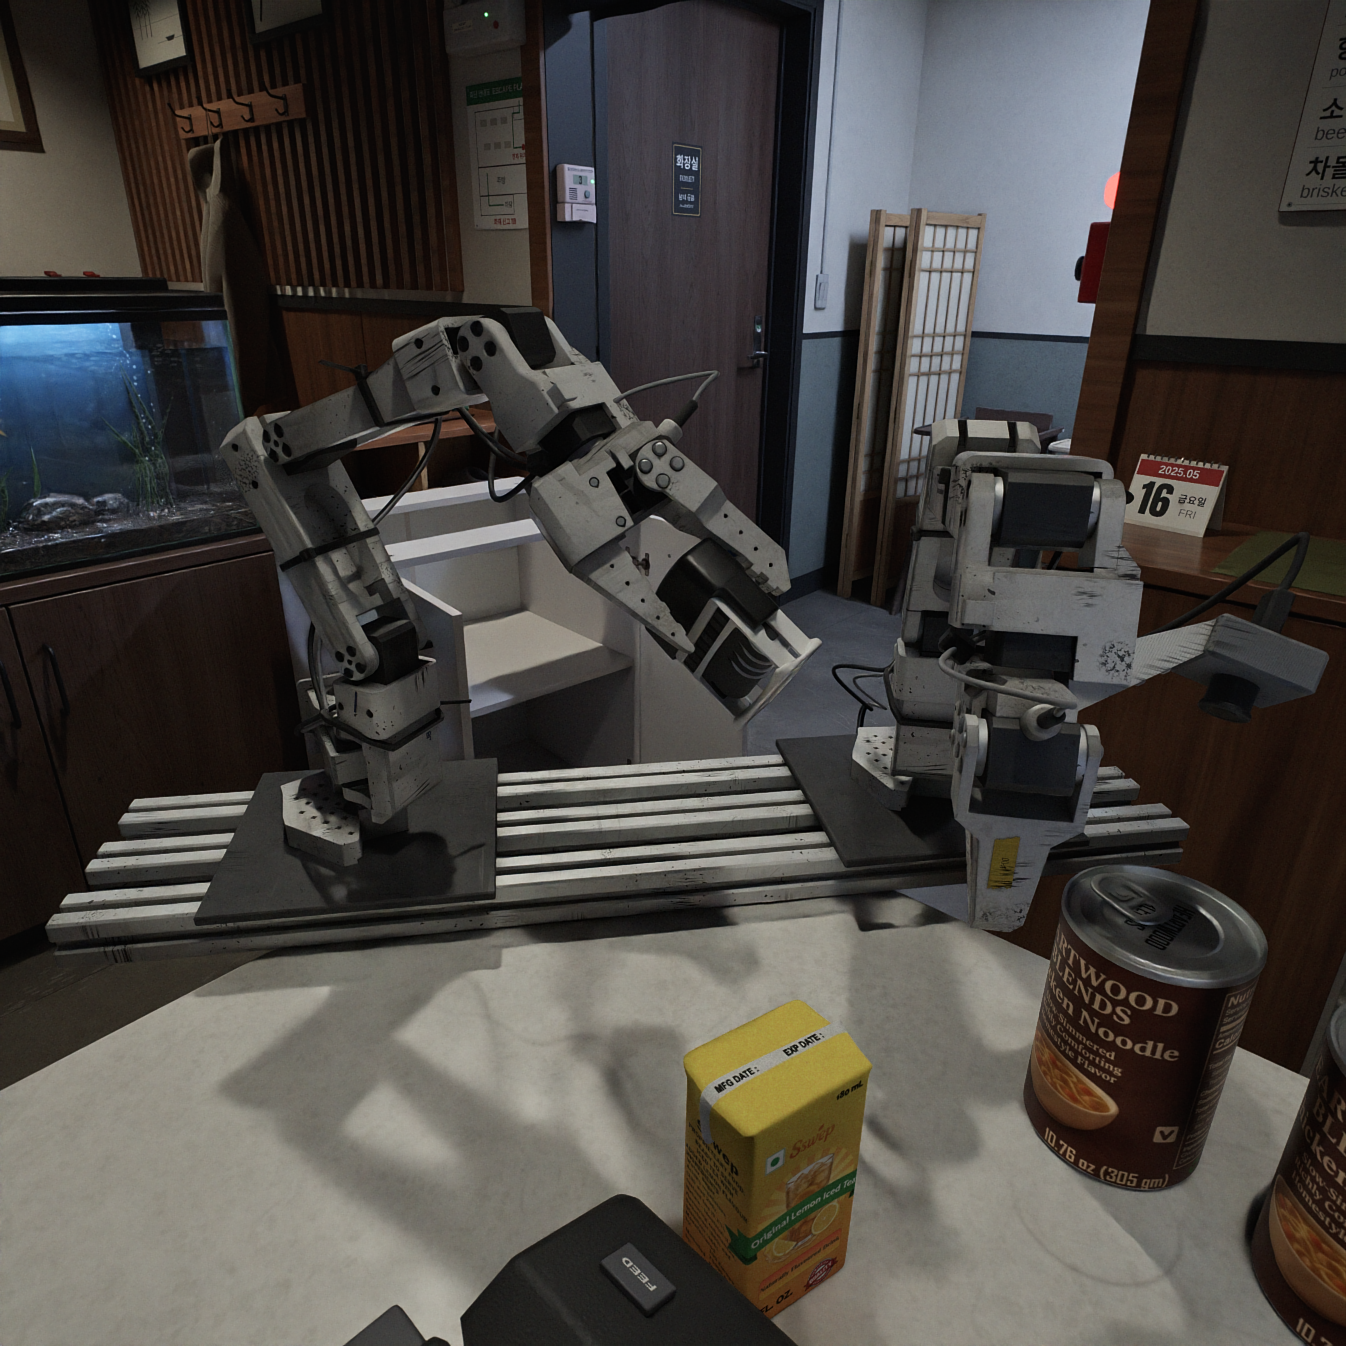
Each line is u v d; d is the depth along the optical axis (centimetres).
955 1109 43.1
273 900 51.0
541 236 239.7
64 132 370.0
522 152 237.5
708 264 318.1
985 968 52.0
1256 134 139.8
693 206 305.2
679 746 202.8
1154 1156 38.4
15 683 169.5
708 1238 34.2
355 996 49.4
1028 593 32.0
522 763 238.1
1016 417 362.6
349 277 302.8
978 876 33.4
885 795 60.5
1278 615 31.9
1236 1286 35.7
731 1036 33.3
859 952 53.1
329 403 43.8
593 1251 24.4
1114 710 142.5
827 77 320.5
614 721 217.9
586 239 248.4
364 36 264.0
